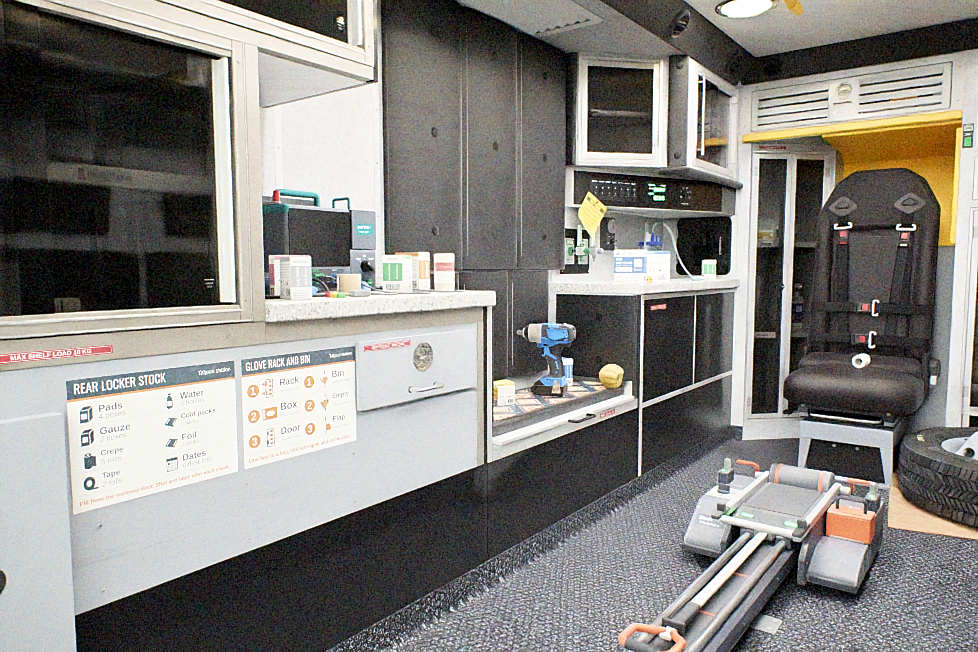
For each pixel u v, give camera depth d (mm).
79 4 1051
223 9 1238
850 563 1916
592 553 2210
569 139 2917
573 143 2911
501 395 2267
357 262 1868
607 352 2736
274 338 1362
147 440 1172
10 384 1008
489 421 1941
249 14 1282
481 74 2428
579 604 1876
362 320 1543
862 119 3193
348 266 1842
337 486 1512
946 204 3460
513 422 2101
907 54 3039
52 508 1034
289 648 1432
